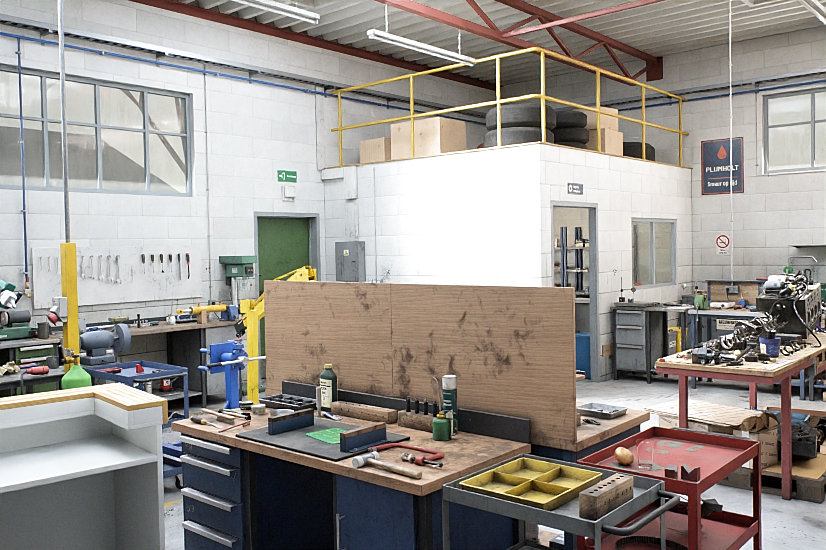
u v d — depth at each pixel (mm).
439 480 2690
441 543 2798
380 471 2789
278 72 9471
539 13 9008
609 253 9285
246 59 9323
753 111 10658
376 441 3144
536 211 8107
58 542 3666
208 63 8826
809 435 5079
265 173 9547
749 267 10764
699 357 4874
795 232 10353
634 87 11802
